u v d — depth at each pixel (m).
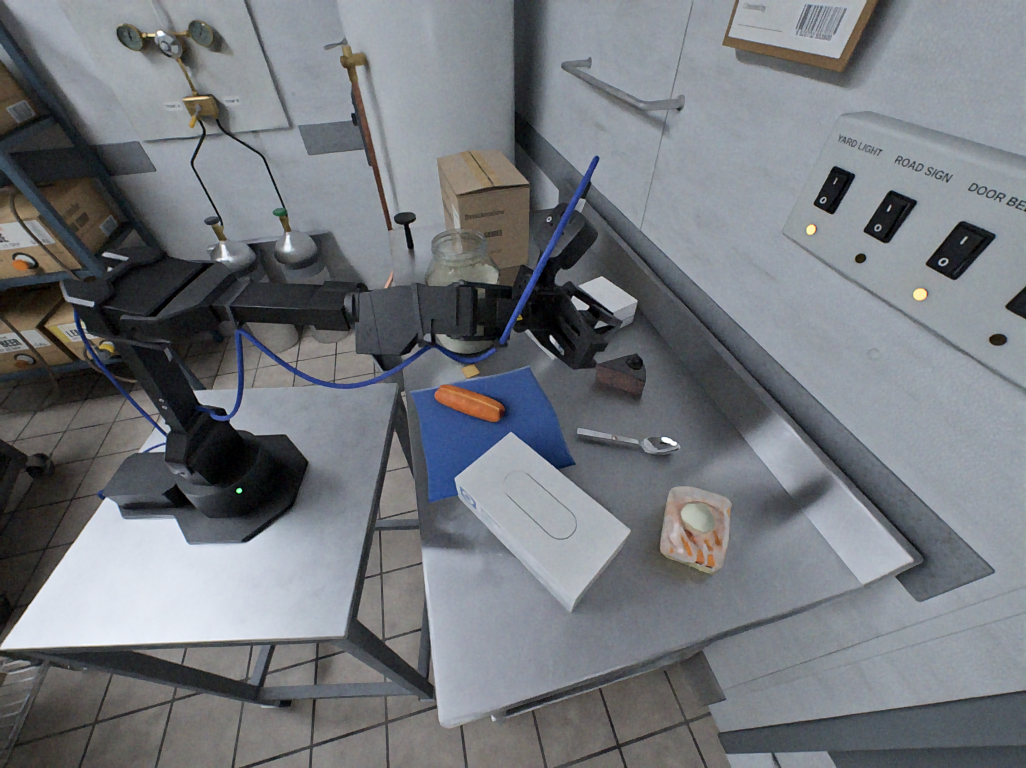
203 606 0.576
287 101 1.693
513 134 1.542
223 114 1.655
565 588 0.514
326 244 2.148
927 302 0.423
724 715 1.074
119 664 0.682
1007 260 0.359
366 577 1.421
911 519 0.517
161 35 1.413
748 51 0.621
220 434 0.629
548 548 0.549
